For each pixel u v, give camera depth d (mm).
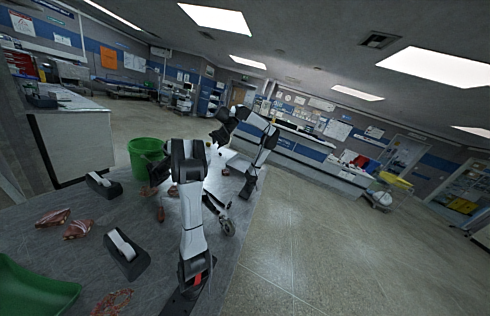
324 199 2691
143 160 605
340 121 5016
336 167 2919
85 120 1204
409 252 1954
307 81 3971
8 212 370
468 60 1207
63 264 319
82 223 395
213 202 683
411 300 1285
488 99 1658
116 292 303
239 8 1674
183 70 5272
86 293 291
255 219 1700
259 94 5750
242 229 589
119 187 534
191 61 5047
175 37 3810
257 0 1439
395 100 2898
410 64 1572
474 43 1038
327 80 3259
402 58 1523
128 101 4815
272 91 5540
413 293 1361
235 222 612
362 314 1066
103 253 365
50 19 3076
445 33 1051
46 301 261
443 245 2415
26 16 2781
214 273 409
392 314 1124
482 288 1699
